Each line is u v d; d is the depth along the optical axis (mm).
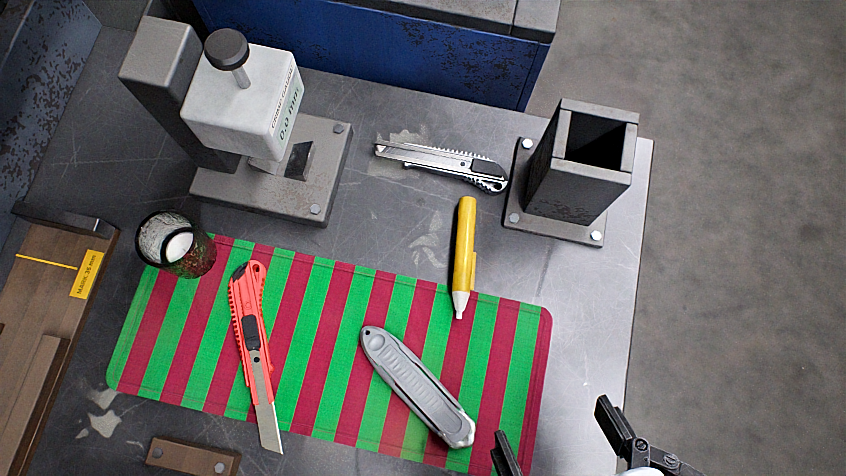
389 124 642
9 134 570
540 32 634
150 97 450
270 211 587
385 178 624
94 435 544
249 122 447
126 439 543
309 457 542
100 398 554
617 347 576
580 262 601
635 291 593
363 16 676
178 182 618
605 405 432
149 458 515
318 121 614
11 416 519
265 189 591
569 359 572
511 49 674
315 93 652
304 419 549
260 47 467
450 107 650
